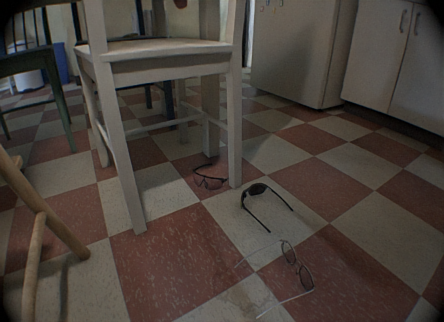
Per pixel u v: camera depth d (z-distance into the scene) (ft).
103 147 2.963
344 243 2.061
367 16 4.007
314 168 3.159
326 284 1.721
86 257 1.836
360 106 4.965
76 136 3.940
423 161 3.406
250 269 1.841
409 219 2.305
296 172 3.066
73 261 1.831
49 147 3.582
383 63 4.032
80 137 3.903
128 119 4.634
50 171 2.979
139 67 1.664
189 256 1.936
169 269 1.825
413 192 2.712
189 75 1.938
